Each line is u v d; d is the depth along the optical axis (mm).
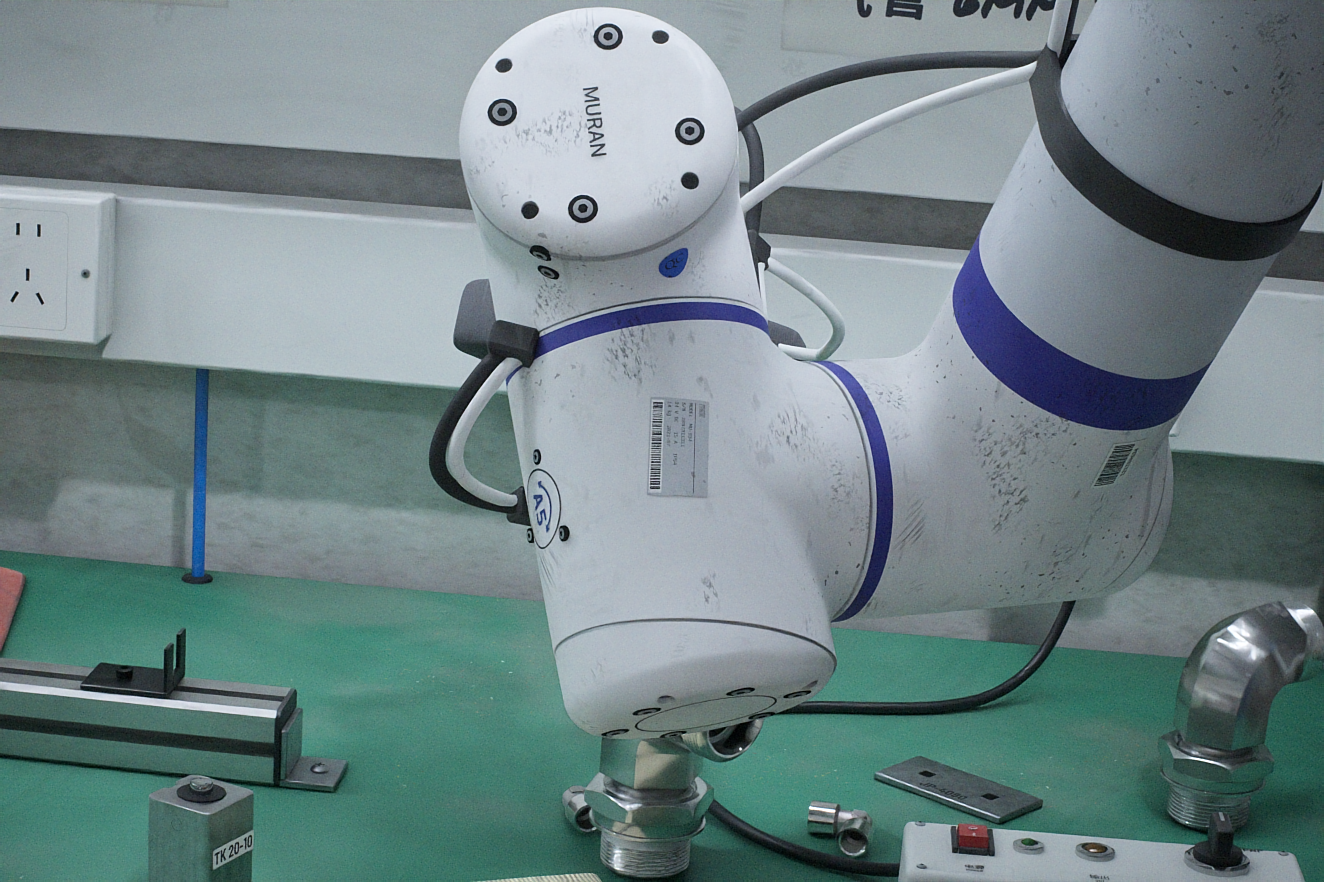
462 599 1588
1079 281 893
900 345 1488
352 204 1530
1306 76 820
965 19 1480
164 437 1615
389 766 1312
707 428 918
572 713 928
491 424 1596
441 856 1206
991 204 1539
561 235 905
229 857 1120
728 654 894
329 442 1607
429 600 1582
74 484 1628
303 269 1505
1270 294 1464
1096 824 1299
